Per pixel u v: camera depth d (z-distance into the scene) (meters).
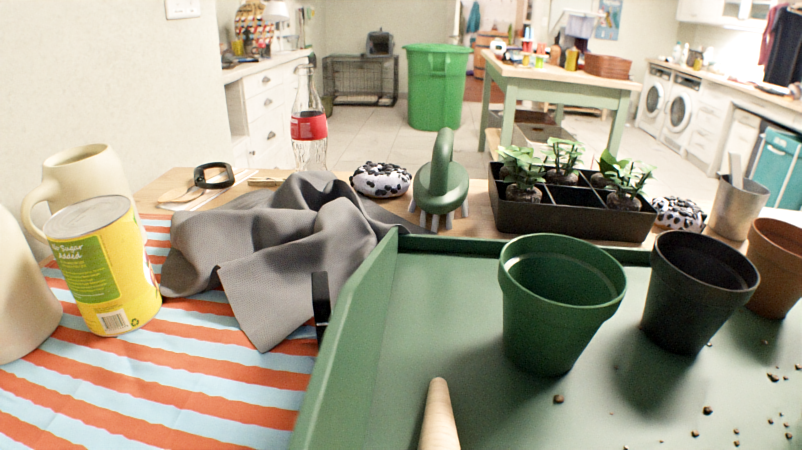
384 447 0.233
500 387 0.274
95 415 0.239
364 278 0.199
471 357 0.299
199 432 0.238
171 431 0.237
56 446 0.213
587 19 4.336
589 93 2.069
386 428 0.245
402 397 0.267
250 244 0.395
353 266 0.387
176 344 0.307
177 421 0.244
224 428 0.243
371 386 0.257
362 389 0.214
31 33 0.366
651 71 4.413
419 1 4.922
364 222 0.415
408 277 0.388
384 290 0.308
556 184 0.513
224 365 0.290
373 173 0.547
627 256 0.408
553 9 4.733
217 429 0.242
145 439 0.229
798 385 0.248
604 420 0.244
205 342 0.310
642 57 4.855
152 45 0.596
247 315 0.333
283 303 0.352
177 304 0.350
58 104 0.429
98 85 0.494
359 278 0.190
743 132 2.858
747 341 0.297
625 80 2.009
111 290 0.289
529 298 0.241
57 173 0.338
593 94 2.068
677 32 4.579
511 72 2.031
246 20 2.587
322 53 5.213
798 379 0.253
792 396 0.240
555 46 2.314
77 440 0.220
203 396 0.264
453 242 0.422
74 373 0.269
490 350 0.305
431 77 3.835
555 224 0.455
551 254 0.307
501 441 0.236
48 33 0.390
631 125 4.917
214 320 0.334
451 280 0.385
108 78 0.511
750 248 0.328
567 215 0.446
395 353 0.303
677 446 0.220
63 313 0.327
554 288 0.313
